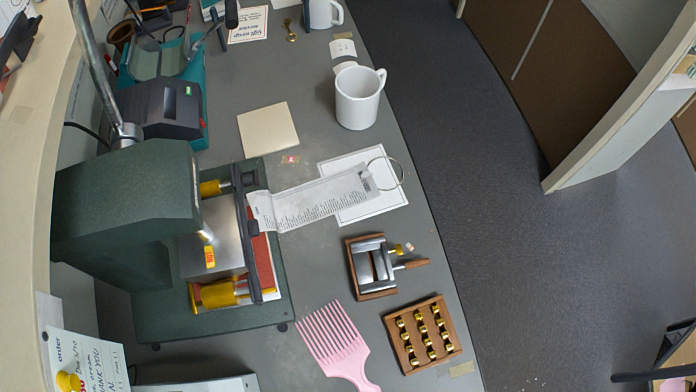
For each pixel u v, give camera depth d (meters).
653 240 1.524
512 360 1.319
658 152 1.783
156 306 0.524
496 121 1.807
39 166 0.192
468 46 2.038
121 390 0.221
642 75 0.839
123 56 0.617
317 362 0.528
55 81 0.225
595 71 1.168
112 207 0.292
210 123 0.704
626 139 1.250
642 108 0.977
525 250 1.522
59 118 0.225
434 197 1.626
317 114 0.713
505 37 1.752
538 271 1.480
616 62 1.027
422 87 1.883
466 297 1.441
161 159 0.318
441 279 0.584
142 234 0.314
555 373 1.277
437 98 1.855
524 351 1.332
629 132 1.176
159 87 0.590
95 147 0.682
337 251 0.603
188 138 0.625
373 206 0.635
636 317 1.348
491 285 1.460
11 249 0.166
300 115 0.711
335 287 0.578
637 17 0.824
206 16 0.819
